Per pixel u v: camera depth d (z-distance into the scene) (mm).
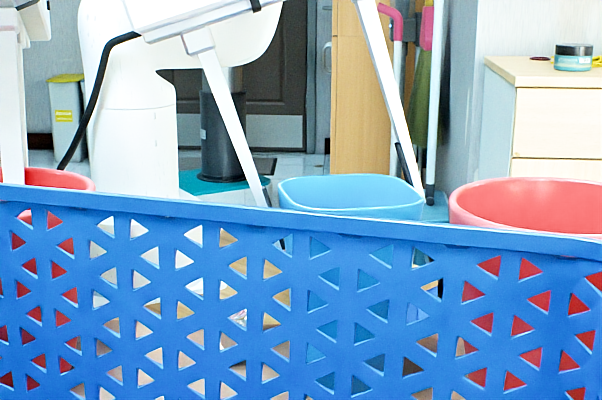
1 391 369
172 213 327
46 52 4375
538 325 296
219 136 2899
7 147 448
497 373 304
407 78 2937
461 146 2021
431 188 2146
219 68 402
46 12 509
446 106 2344
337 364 321
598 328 284
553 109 1484
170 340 341
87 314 350
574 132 1493
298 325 323
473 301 301
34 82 4420
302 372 326
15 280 358
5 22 445
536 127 1494
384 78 408
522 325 372
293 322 323
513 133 1505
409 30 2675
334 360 321
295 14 4269
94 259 343
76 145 758
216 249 326
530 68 1583
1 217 352
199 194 2806
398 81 2451
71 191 338
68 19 4323
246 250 322
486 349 303
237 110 2897
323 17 4265
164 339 341
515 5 1799
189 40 398
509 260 294
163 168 765
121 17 717
